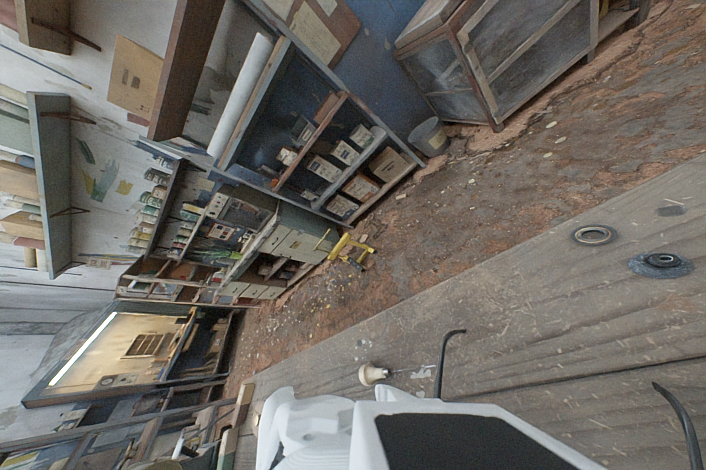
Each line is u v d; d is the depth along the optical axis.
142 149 1.589
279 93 1.490
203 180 1.884
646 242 0.194
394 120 1.819
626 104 0.939
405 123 1.861
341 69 1.454
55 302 2.828
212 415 1.635
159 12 1.099
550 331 0.213
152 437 1.384
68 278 2.518
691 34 0.883
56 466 1.218
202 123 1.537
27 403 2.091
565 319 0.209
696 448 0.113
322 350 0.473
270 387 0.564
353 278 1.879
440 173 1.665
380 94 1.632
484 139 1.465
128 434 2.367
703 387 0.145
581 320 0.201
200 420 1.726
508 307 0.250
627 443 0.156
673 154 0.758
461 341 0.270
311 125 1.394
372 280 1.672
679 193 0.193
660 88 0.875
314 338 1.894
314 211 1.964
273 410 0.075
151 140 1.226
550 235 0.252
